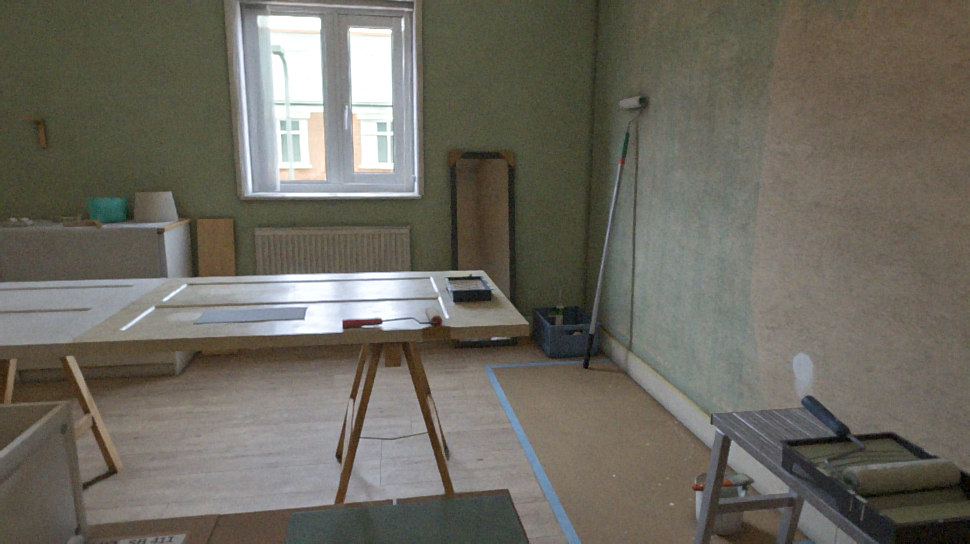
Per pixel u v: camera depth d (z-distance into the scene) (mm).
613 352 3449
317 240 3515
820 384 1843
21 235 2893
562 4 3573
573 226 3856
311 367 3314
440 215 3697
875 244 1625
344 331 1586
